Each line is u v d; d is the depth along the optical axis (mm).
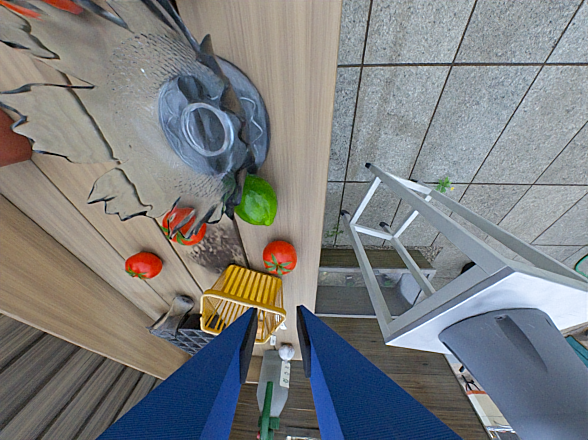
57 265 303
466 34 629
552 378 259
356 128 869
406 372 1200
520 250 468
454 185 1014
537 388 263
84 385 411
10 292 249
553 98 722
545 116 765
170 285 372
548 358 274
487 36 627
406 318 449
